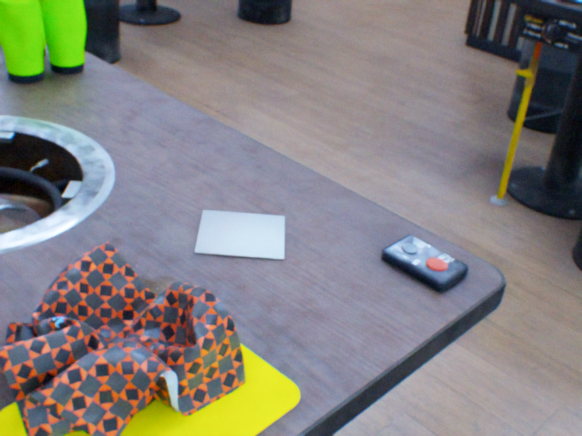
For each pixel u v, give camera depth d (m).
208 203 0.962
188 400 0.647
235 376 0.672
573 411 1.726
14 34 1.211
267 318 0.770
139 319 0.701
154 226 0.904
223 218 0.928
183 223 0.915
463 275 0.867
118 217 0.914
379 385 0.711
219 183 1.011
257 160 1.080
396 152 2.858
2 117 1.125
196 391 0.652
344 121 3.074
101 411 0.609
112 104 1.209
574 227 2.474
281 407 0.661
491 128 3.144
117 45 3.414
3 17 1.195
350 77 3.534
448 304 0.818
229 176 1.031
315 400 0.675
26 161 1.123
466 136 3.048
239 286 0.814
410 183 2.645
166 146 1.094
